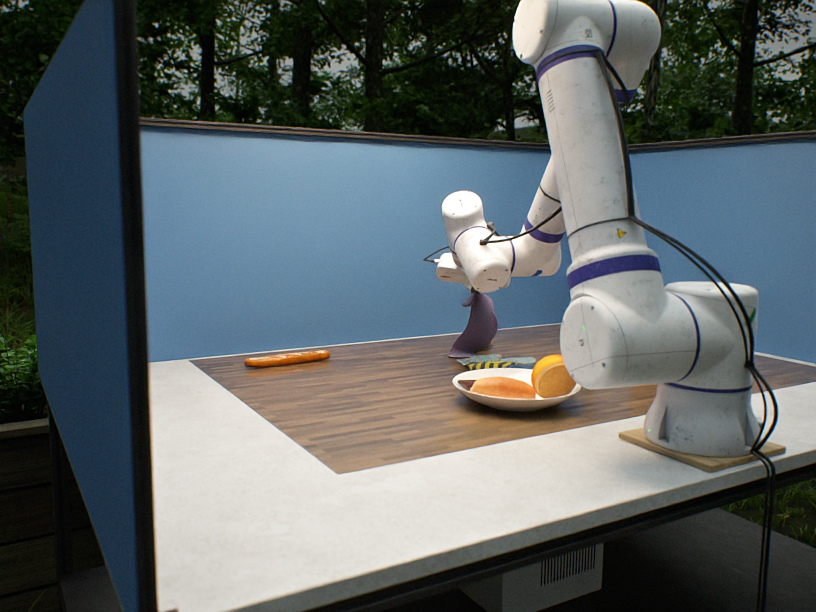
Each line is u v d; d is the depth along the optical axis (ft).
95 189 2.578
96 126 2.470
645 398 5.483
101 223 2.502
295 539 3.143
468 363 6.383
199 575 2.833
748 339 4.121
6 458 6.265
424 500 3.570
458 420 4.877
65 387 4.023
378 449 4.288
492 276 5.652
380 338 7.693
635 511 3.636
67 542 6.214
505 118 68.135
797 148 6.812
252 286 6.920
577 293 4.108
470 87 71.015
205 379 5.929
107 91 2.234
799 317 6.891
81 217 2.968
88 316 2.960
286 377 6.013
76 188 3.057
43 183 4.497
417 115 41.322
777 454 4.266
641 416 5.027
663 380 4.074
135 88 2.236
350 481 3.802
